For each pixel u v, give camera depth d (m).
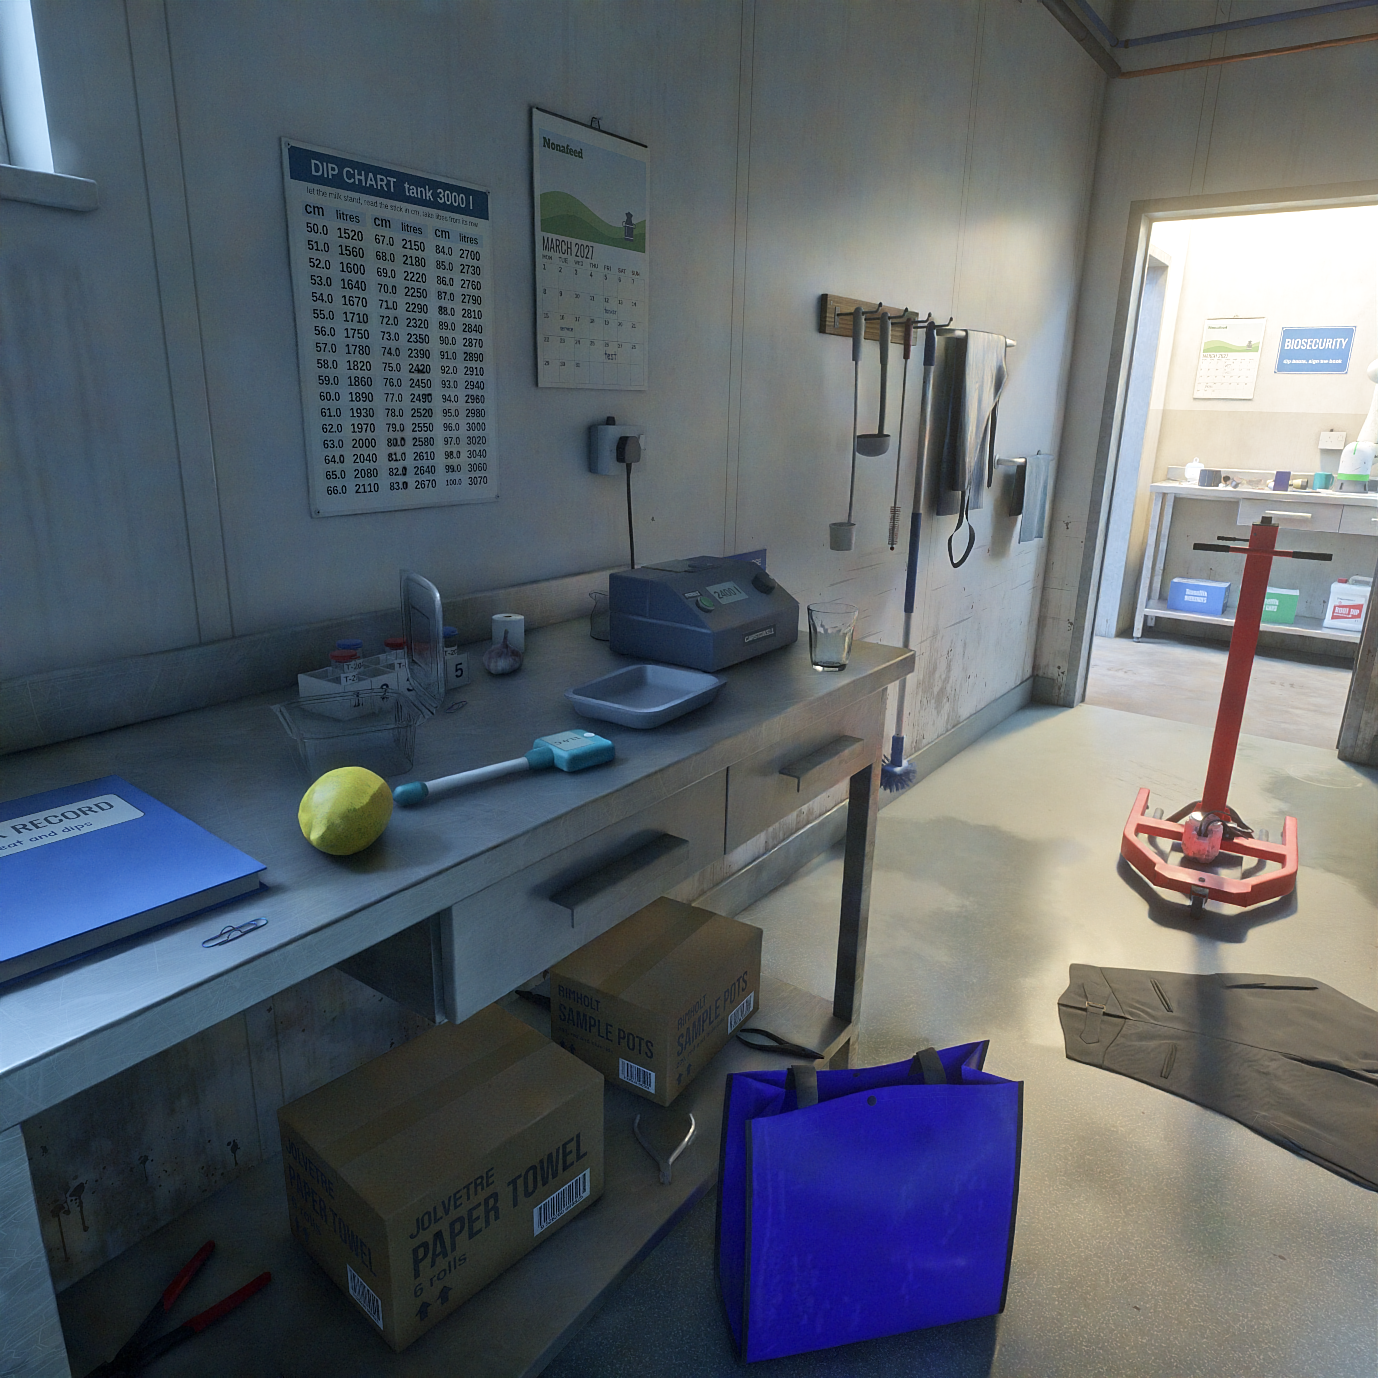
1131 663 5.203
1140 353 5.365
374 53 1.317
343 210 1.316
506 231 1.553
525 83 1.531
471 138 1.468
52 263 1.058
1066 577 4.298
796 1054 1.706
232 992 0.697
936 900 2.665
